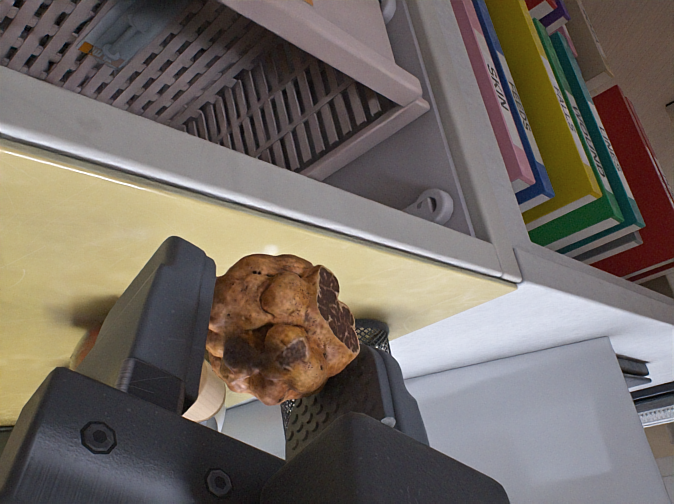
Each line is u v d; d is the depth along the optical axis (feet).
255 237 0.912
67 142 0.665
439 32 1.699
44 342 1.154
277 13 1.173
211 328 0.452
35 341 1.140
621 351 2.577
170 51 1.838
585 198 2.197
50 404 0.251
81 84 2.795
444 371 2.245
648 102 6.518
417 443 0.276
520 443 2.112
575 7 3.862
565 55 2.873
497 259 1.366
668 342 2.581
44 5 2.258
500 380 2.199
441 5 1.915
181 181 0.769
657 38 5.545
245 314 0.441
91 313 1.066
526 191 2.128
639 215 2.579
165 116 2.106
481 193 1.453
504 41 2.525
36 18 1.651
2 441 1.670
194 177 0.781
